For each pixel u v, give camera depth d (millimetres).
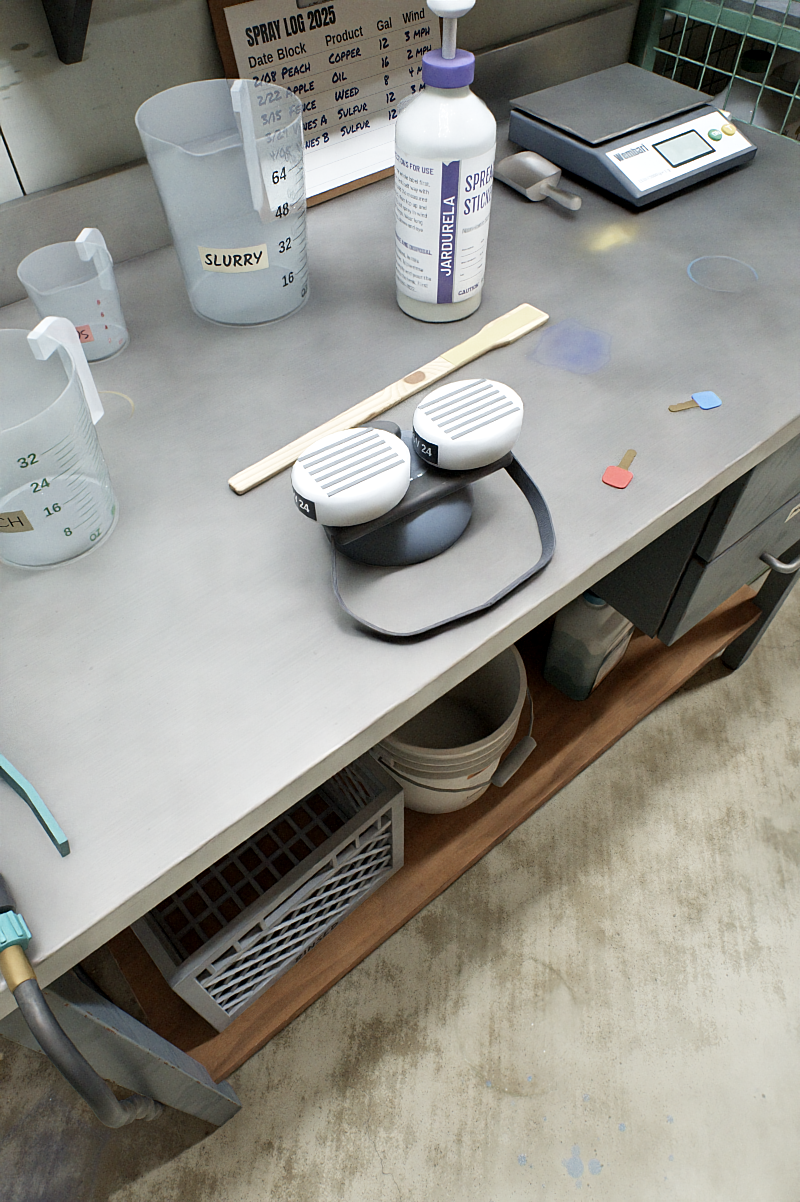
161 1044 797
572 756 1267
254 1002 1050
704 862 1361
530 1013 1219
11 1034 515
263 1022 1035
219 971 884
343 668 543
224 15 790
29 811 481
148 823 476
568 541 613
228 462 671
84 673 542
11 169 761
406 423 701
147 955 1087
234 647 554
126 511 637
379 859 1071
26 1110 1147
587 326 790
